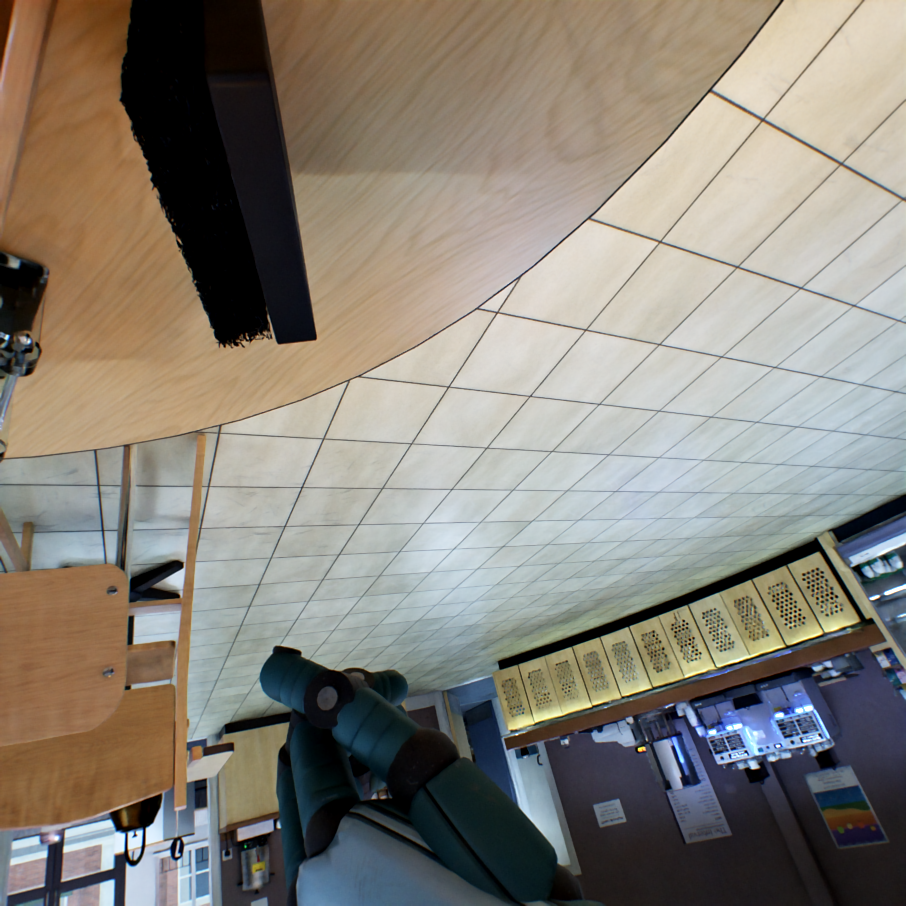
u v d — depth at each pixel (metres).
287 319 0.184
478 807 0.121
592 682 5.525
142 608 1.696
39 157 0.216
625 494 2.715
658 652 5.271
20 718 0.648
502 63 0.227
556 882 0.116
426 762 0.129
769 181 1.257
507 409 1.811
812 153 1.218
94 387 0.325
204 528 2.010
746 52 0.992
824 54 1.028
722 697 4.903
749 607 4.842
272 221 0.153
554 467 2.267
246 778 5.194
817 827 4.960
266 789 5.214
